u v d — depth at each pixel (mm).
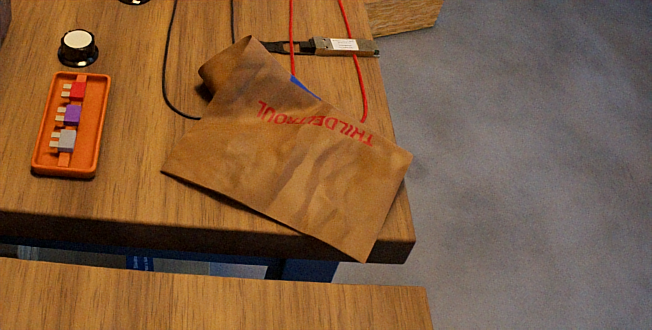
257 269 1563
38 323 439
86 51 604
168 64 631
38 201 505
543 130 2064
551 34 2452
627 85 2336
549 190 1891
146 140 565
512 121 2064
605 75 2347
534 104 2142
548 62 2321
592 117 2160
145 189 531
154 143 564
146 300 467
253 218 530
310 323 477
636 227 1853
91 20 656
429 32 2298
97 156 533
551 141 2036
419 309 499
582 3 2678
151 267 1166
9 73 590
